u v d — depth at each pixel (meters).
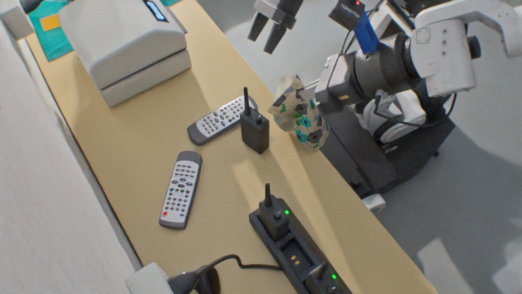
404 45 0.599
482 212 1.770
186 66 0.984
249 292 0.768
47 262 0.325
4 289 0.229
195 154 0.876
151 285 0.566
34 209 0.370
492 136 1.943
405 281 0.778
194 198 0.853
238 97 0.946
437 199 1.797
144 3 0.898
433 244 1.707
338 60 0.707
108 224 0.712
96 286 0.422
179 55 0.945
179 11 1.096
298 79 0.749
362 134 1.750
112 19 0.867
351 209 0.843
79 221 0.517
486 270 1.656
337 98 0.681
